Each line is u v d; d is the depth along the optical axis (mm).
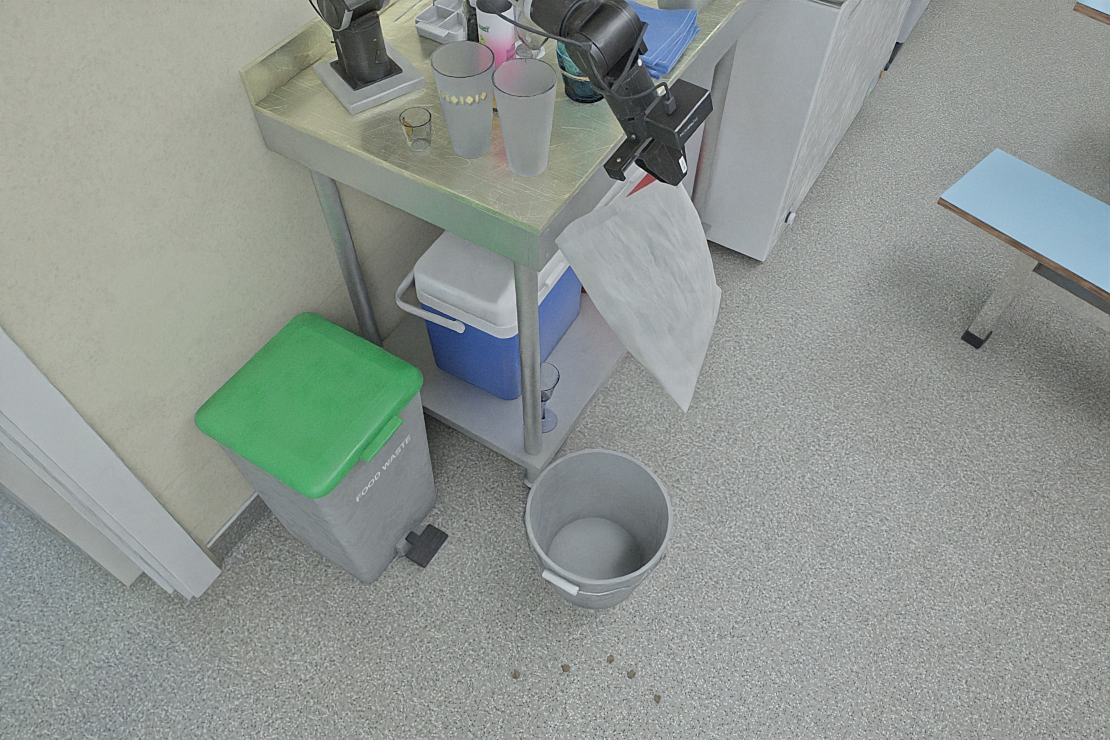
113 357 1251
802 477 1875
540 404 1581
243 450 1352
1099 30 2983
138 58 1070
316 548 1729
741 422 1967
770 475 1879
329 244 1600
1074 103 2720
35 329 1111
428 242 1931
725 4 1435
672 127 876
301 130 1243
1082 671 1611
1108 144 2590
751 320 2159
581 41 852
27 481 1368
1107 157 2552
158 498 1484
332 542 1561
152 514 1465
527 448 1706
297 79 1306
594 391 1819
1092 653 1632
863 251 2310
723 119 1963
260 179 1359
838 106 2170
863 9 1844
